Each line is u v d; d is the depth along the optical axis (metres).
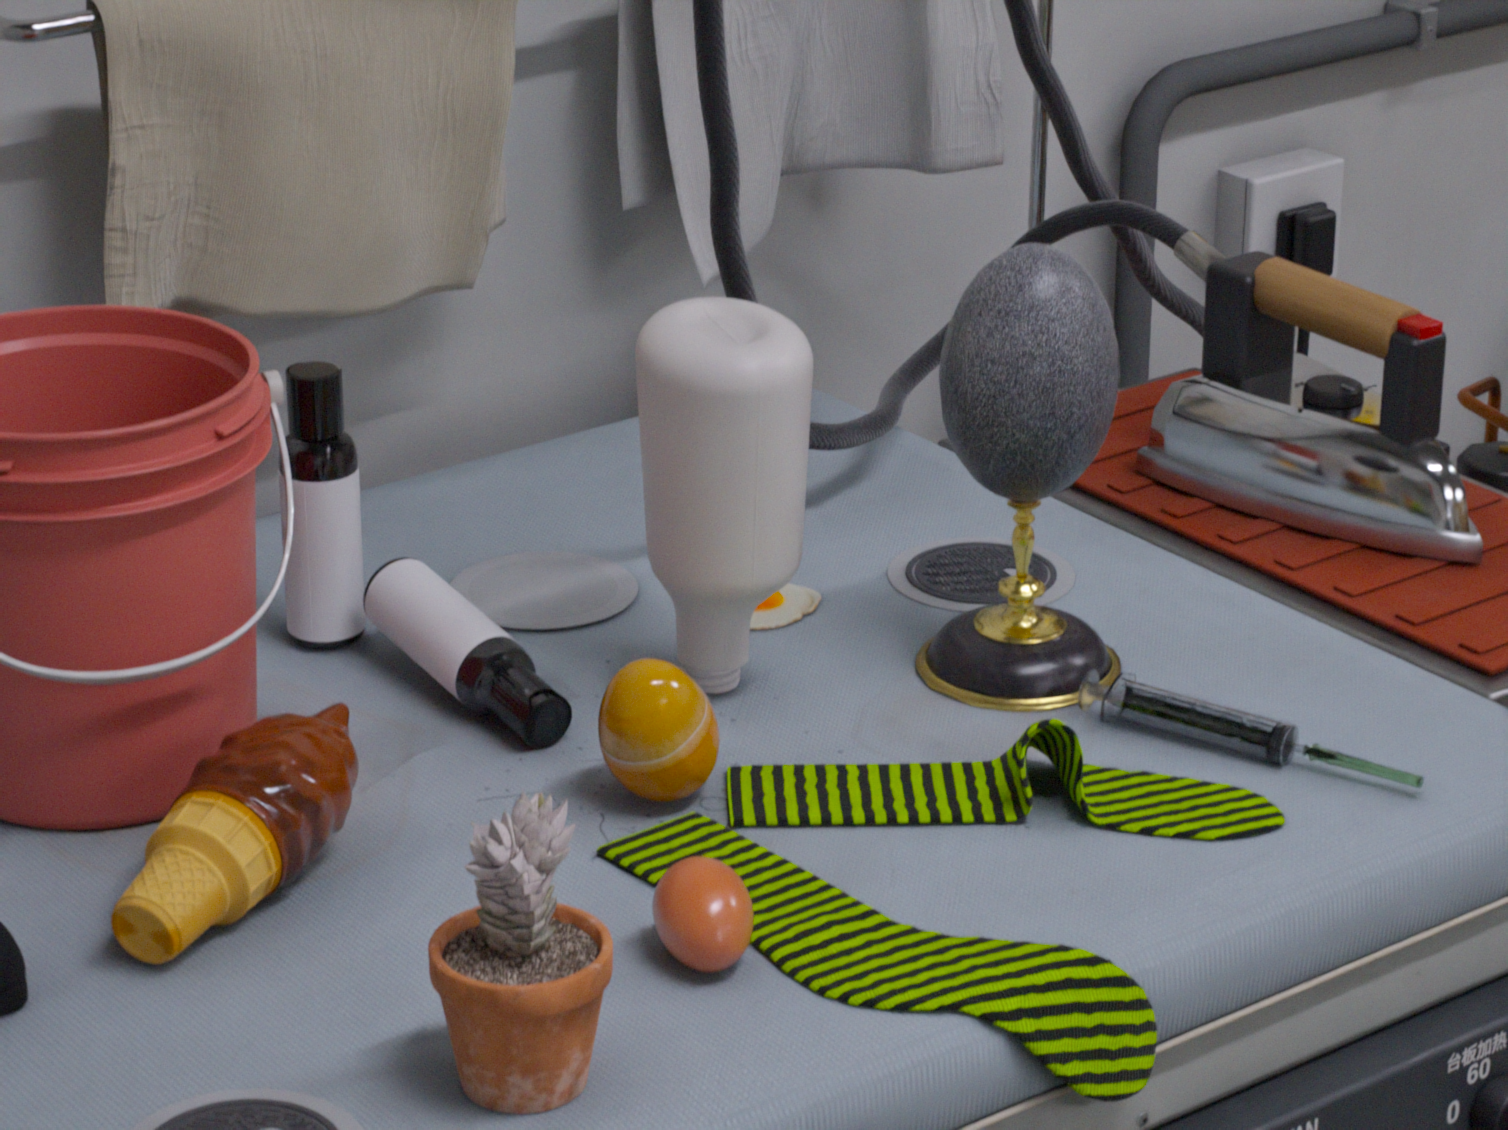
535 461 2.134
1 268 1.967
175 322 1.768
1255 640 1.911
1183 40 2.446
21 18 1.927
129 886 1.597
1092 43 2.396
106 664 1.677
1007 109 2.370
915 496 2.087
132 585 1.665
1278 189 2.494
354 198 1.973
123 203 1.902
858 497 2.086
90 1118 1.490
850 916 1.632
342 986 1.586
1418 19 2.528
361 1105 1.499
